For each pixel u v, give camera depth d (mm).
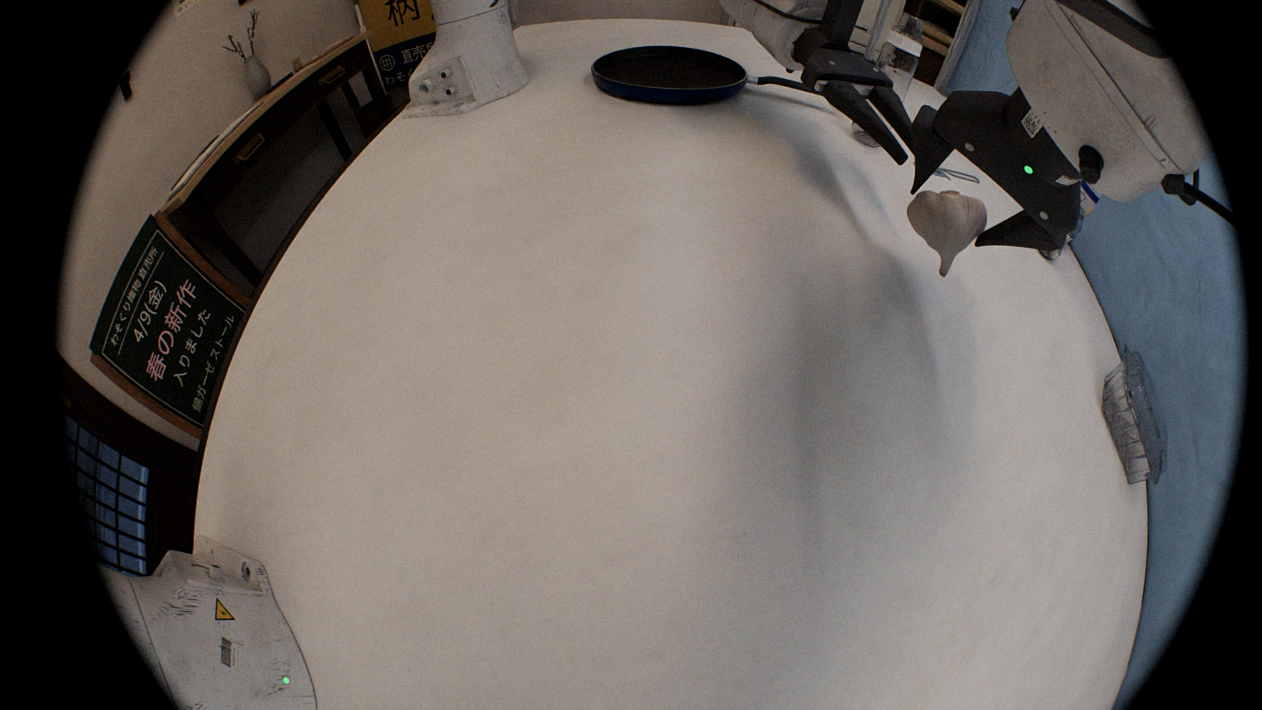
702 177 329
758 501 194
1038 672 92
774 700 134
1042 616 124
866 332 251
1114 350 265
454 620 151
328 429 198
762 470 203
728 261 277
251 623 87
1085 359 251
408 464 194
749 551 180
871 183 351
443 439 204
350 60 708
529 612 159
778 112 420
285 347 228
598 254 276
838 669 141
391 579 157
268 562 139
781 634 156
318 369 220
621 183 320
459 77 378
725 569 176
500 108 411
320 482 179
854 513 189
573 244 281
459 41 334
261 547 143
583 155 344
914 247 303
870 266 285
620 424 214
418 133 392
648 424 215
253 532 147
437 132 387
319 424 199
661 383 228
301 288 260
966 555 167
